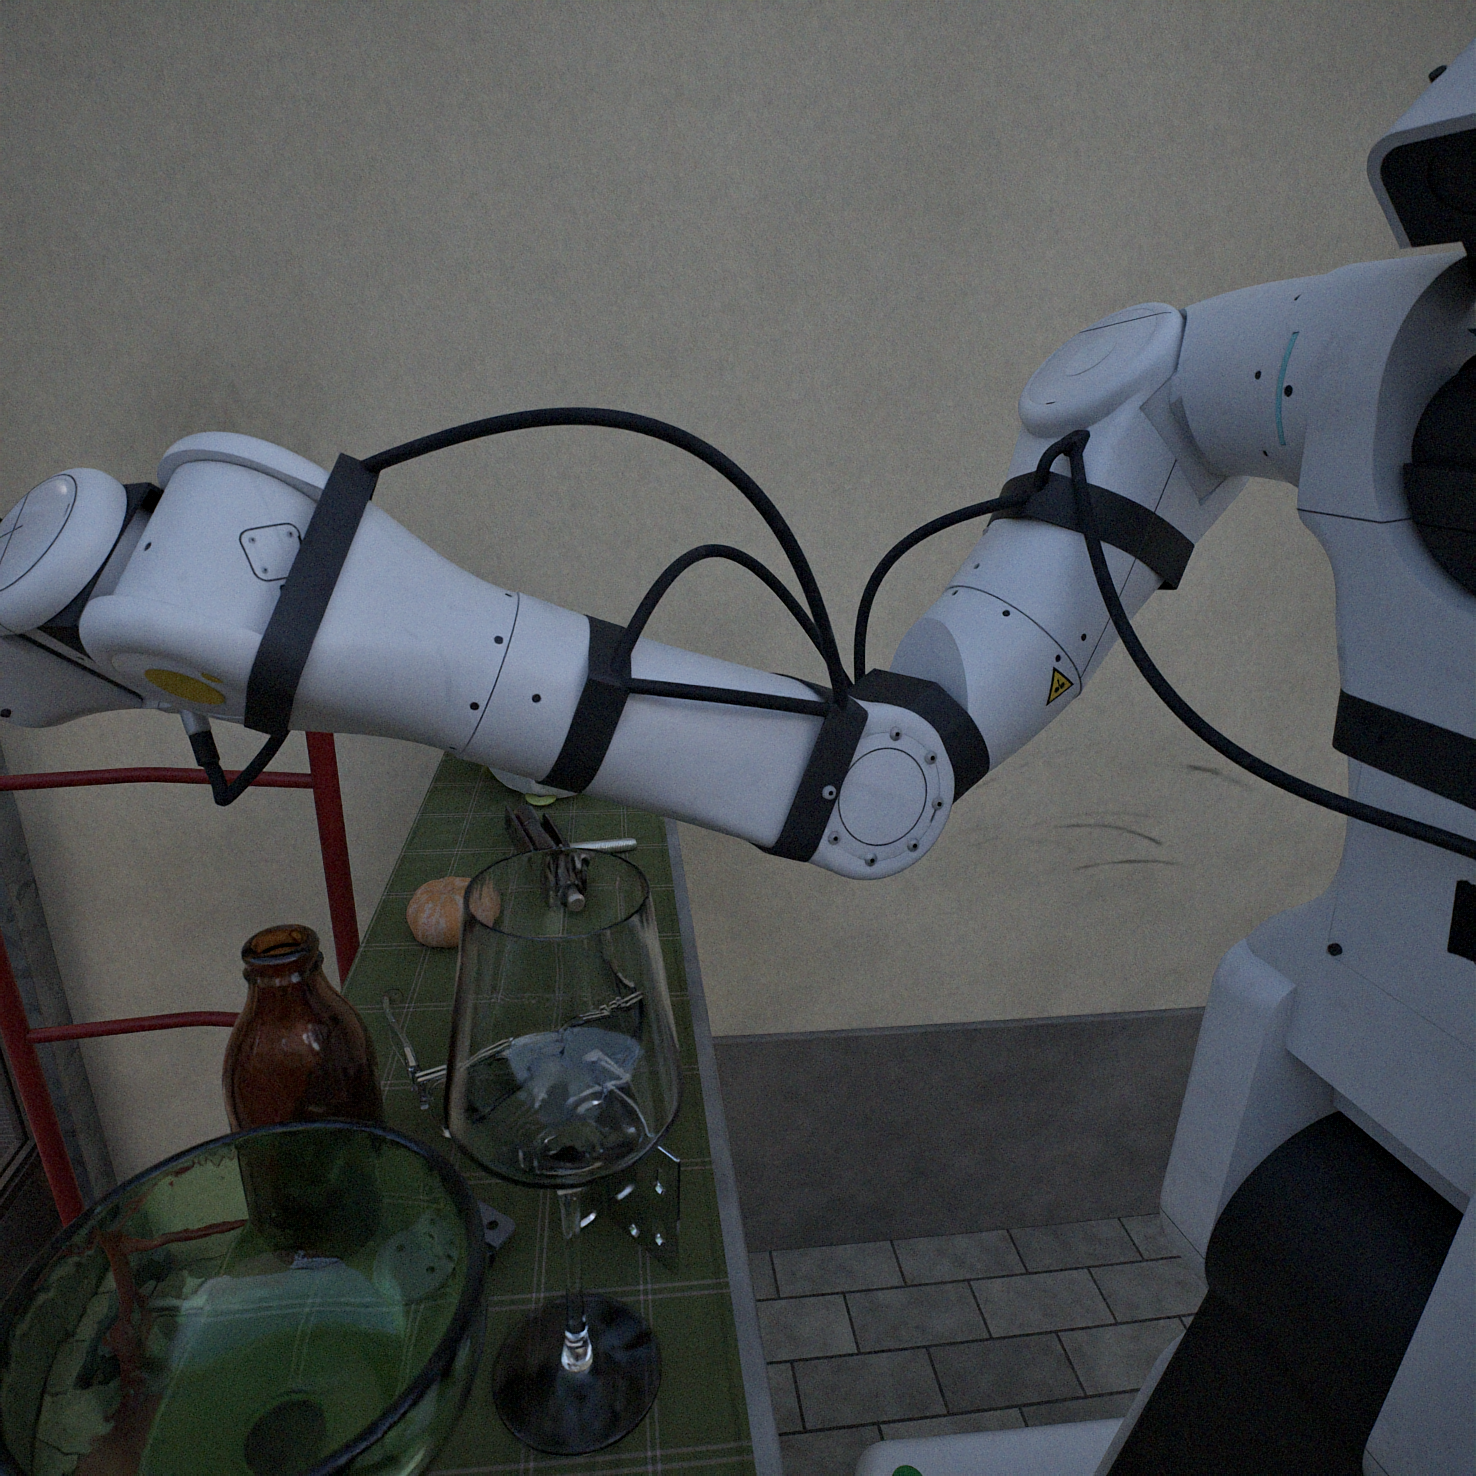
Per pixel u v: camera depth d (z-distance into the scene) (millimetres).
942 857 1273
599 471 1041
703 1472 344
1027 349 1053
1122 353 474
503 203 938
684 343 1006
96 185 885
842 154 961
